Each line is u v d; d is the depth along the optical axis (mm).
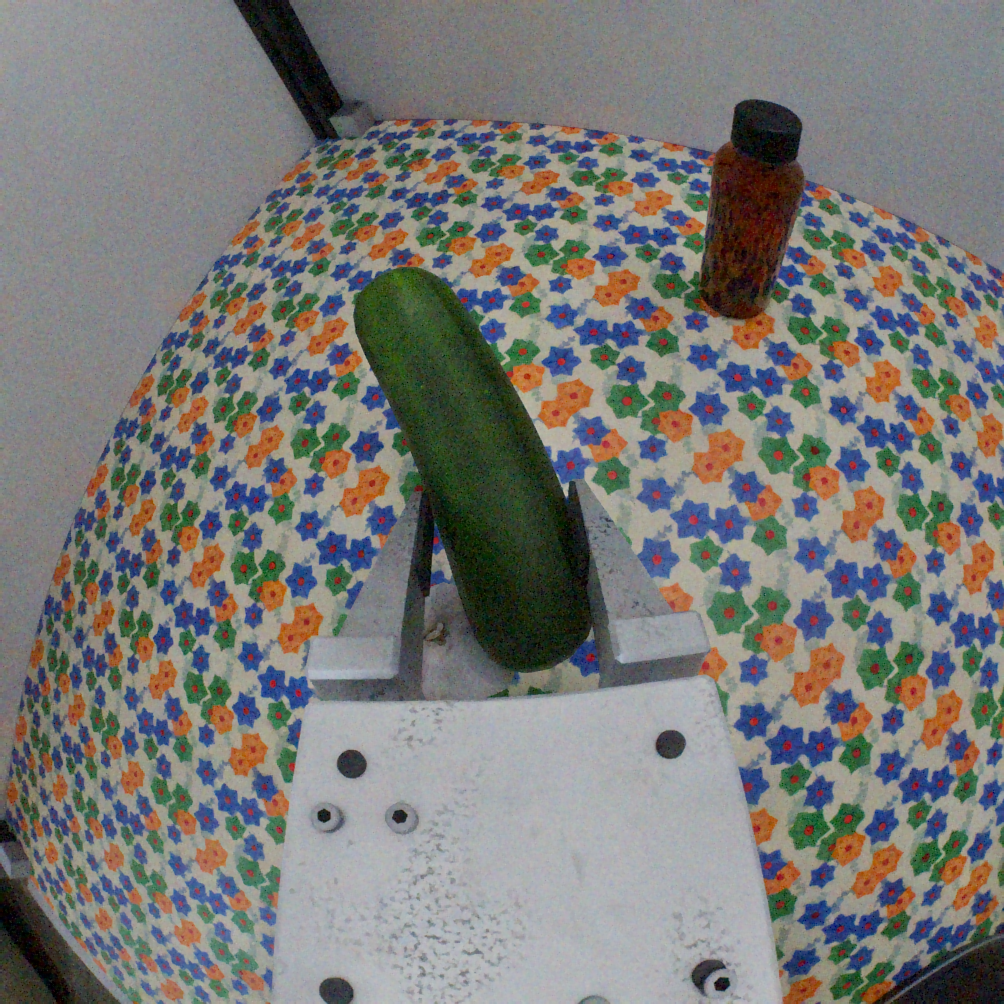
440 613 208
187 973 209
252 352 338
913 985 116
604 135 336
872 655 200
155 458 332
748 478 240
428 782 91
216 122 313
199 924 222
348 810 87
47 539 318
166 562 302
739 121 156
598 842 80
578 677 231
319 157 406
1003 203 186
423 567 150
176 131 285
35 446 287
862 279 256
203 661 274
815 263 266
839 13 150
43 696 300
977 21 88
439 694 203
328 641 116
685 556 236
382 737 99
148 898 232
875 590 209
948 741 174
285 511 291
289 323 337
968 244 238
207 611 284
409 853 80
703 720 95
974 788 160
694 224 292
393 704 105
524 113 348
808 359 250
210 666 272
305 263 355
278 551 284
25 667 310
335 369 314
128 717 275
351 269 340
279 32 283
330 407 305
